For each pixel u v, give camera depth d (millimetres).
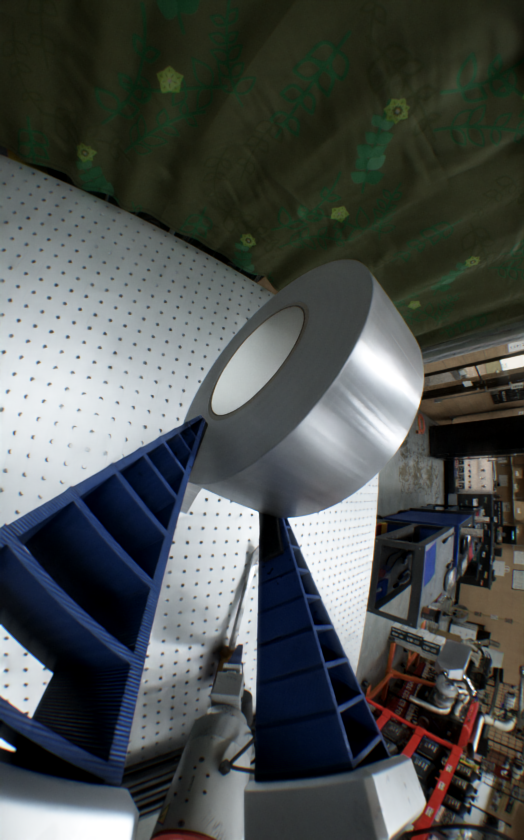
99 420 323
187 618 338
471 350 621
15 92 165
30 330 274
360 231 408
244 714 219
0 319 248
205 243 485
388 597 1419
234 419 82
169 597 331
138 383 368
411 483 3168
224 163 315
